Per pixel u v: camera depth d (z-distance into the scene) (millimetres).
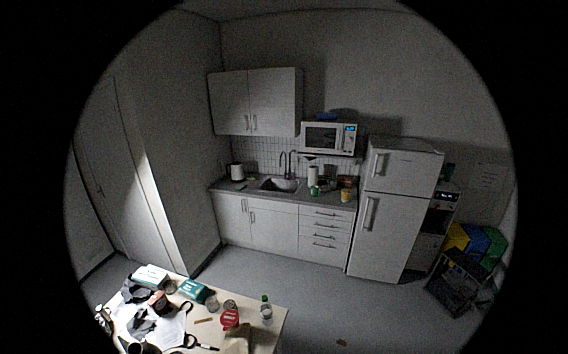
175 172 1718
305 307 1862
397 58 1616
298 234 2191
